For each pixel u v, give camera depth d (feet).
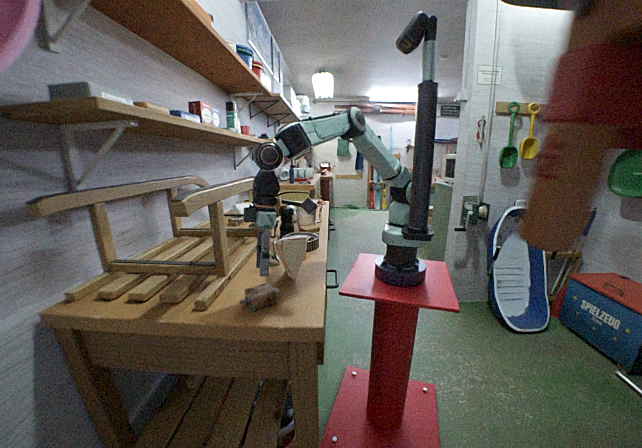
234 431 2.071
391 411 3.009
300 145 1.437
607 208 5.076
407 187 2.388
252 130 6.081
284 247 1.805
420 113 1.969
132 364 1.580
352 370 4.144
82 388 1.601
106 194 1.805
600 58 0.289
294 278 1.910
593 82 0.300
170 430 2.047
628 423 2.939
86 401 1.636
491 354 4.407
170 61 2.798
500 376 3.913
